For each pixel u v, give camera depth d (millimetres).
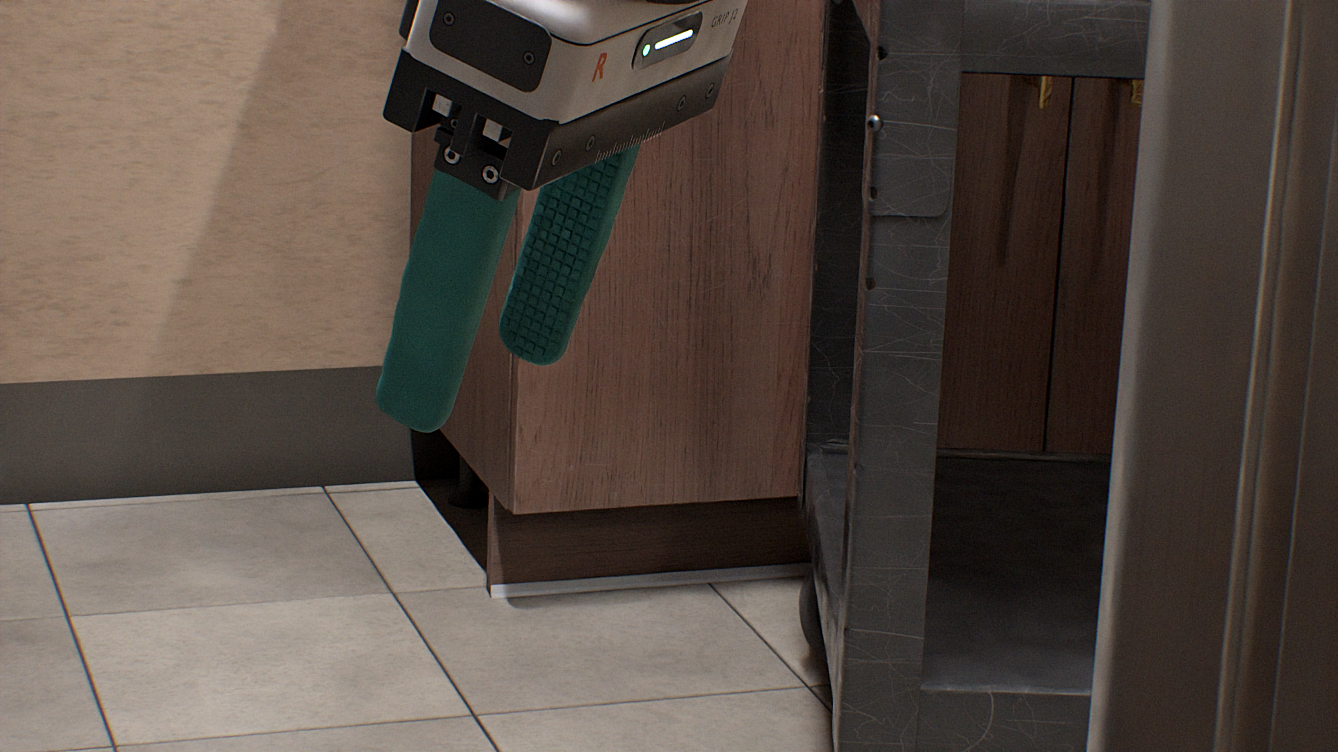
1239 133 374
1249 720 394
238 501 2973
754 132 2626
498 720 2456
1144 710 399
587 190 836
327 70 2916
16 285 2875
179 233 2913
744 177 2635
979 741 2038
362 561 2818
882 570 2000
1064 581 2265
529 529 2732
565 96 735
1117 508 396
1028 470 2532
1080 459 2558
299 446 3012
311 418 3008
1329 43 369
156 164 2887
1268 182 373
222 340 2956
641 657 2609
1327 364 373
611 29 740
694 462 2695
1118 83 2728
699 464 2697
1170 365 386
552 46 729
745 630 2684
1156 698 397
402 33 793
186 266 2924
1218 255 379
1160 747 398
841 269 2526
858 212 2513
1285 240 378
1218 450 385
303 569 2790
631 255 2620
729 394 2687
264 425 2994
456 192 766
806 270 2679
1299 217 376
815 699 2532
